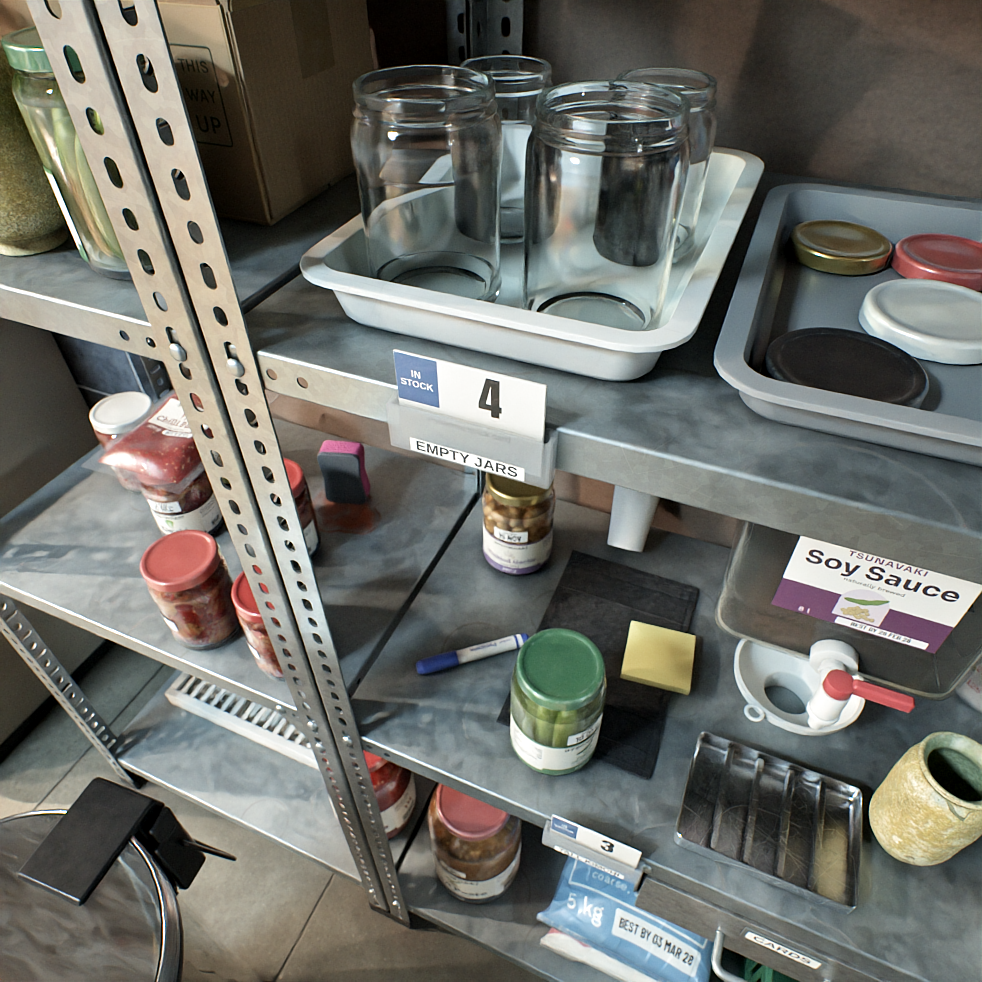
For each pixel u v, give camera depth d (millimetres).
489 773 721
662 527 1004
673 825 682
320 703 733
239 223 561
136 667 1591
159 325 439
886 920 622
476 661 819
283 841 1199
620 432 362
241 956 1180
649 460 354
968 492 327
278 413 1192
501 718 762
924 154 604
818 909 629
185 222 375
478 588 899
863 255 475
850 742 744
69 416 1363
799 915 625
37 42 407
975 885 643
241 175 531
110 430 947
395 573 918
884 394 358
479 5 633
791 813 689
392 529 976
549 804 698
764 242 459
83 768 1420
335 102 586
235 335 416
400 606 879
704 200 577
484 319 373
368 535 968
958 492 327
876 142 613
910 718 763
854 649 588
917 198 511
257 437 473
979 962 599
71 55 398
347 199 597
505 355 407
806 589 567
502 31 676
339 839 1201
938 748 621
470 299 384
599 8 632
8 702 1412
